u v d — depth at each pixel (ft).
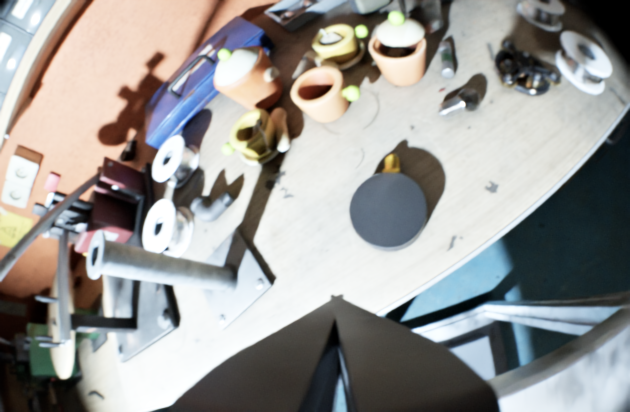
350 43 0.771
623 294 0.356
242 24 1.138
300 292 0.783
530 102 0.525
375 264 0.696
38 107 1.076
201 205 0.964
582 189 2.119
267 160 0.924
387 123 0.759
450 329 2.464
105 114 1.492
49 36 0.564
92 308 2.035
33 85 0.903
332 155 0.830
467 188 0.609
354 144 0.800
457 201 0.617
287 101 0.985
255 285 0.841
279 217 0.876
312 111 0.792
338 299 0.295
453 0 0.699
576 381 0.285
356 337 0.178
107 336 1.816
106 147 1.727
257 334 0.822
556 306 0.799
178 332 1.004
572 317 0.646
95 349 1.896
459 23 0.677
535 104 0.515
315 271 0.775
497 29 0.590
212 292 0.925
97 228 1.098
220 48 1.157
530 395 0.344
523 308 1.237
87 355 2.052
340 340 0.185
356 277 0.713
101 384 1.816
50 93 1.068
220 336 0.893
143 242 1.203
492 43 0.602
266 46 1.117
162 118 1.242
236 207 0.980
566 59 0.398
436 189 0.652
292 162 0.901
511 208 0.538
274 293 0.825
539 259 2.410
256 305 0.847
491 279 2.718
